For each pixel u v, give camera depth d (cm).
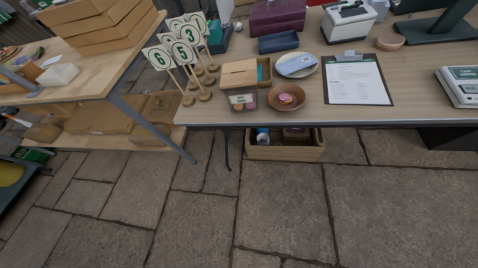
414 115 38.1
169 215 112.3
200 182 120.4
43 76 65.7
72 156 170.1
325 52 57.3
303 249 85.8
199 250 96.7
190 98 58.2
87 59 73.2
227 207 106.3
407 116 38.3
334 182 99.6
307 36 64.9
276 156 108.3
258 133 121.4
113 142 123.1
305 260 83.6
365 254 79.4
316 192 98.9
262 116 48.4
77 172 155.8
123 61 62.8
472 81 36.7
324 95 47.0
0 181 139.5
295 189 102.6
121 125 121.8
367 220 86.2
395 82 44.1
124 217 119.4
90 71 65.0
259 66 58.7
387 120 39.1
